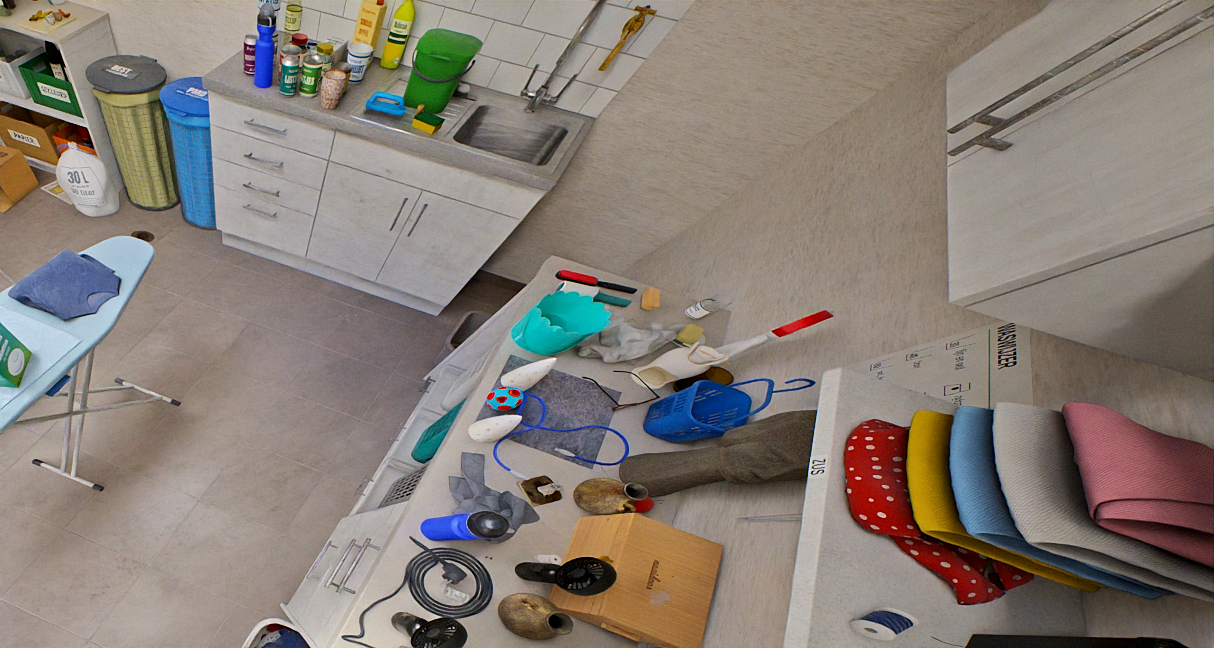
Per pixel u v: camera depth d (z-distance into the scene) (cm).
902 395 52.7
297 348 212.7
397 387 206.6
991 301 44.0
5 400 99.8
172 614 160.6
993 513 37.8
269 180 181.4
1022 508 36.2
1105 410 37.0
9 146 248.9
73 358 105.7
